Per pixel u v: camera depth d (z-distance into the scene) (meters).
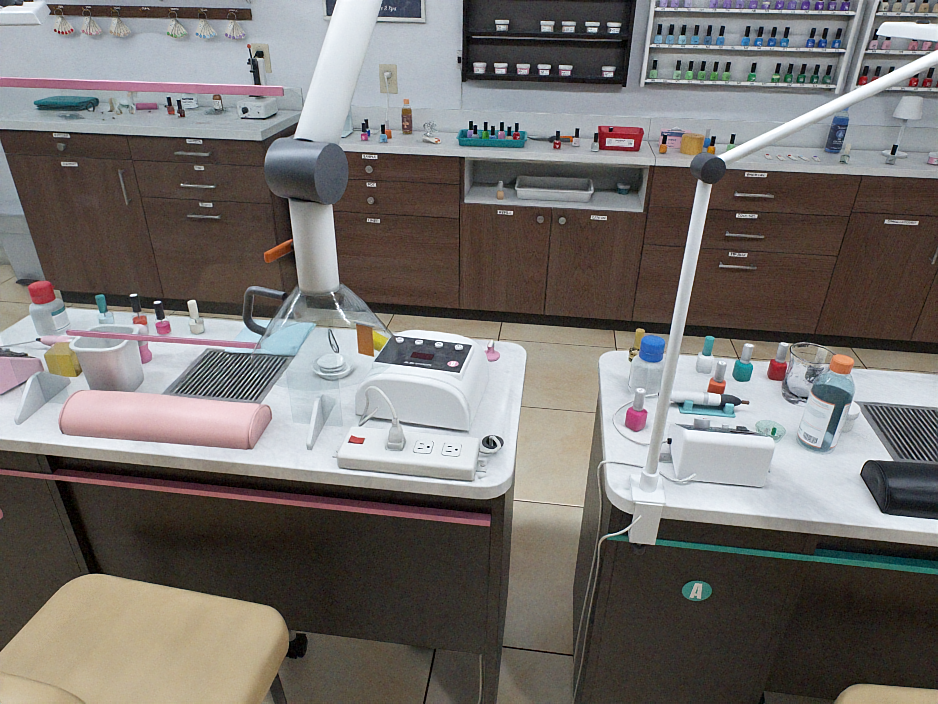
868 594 1.088
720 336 3.091
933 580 1.056
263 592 1.290
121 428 1.114
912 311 2.841
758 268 2.840
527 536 1.979
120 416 1.117
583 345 3.020
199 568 1.281
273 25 2.954
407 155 2.808
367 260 3.068
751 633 1.145
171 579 1.308
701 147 2.727
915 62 0.768
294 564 1.239
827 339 3.028
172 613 1.136
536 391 2.675
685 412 1.214
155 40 3.054
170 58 3.084
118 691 1.003
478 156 2.763
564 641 1.666
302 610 1.300
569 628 1.700
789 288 2.865
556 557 1.908
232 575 1.278
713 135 2.914
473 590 1.209
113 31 3.016
